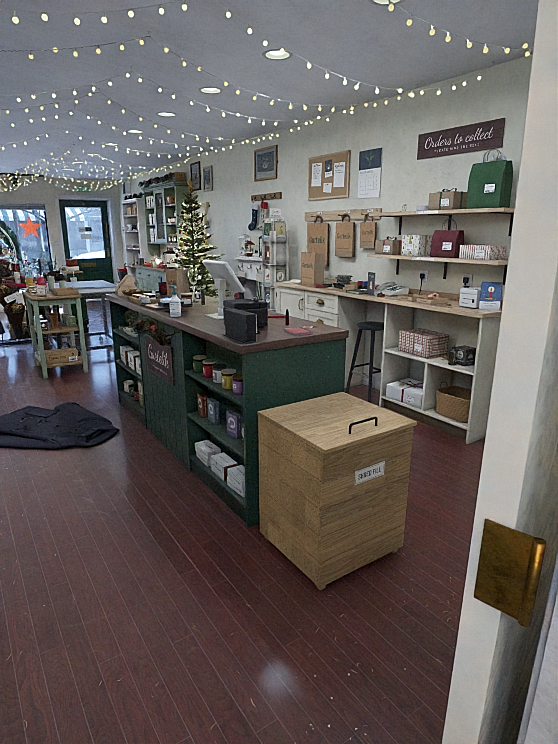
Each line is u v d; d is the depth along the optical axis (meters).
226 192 6.188
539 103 0.392
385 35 2.607
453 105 3.347
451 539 2.251
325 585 1.941
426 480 2.792
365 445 1.852
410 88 3.576
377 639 1.694
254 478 2.293
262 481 2.160
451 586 1.949
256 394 2.185
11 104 3.970
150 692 1.493
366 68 3.143
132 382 3.987
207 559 2.116
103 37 2.623
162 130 5.065
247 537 2.271
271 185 5.333
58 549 2.177
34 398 4.174
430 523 2.377
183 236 7.149
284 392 2.273
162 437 3.252
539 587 0.643
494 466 0.483
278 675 1.555
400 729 1.379
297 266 5.168
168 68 3.139
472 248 3.153
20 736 1.352
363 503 1.928
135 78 3.339
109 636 1.704
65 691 1.493
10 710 1.428
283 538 2.081
